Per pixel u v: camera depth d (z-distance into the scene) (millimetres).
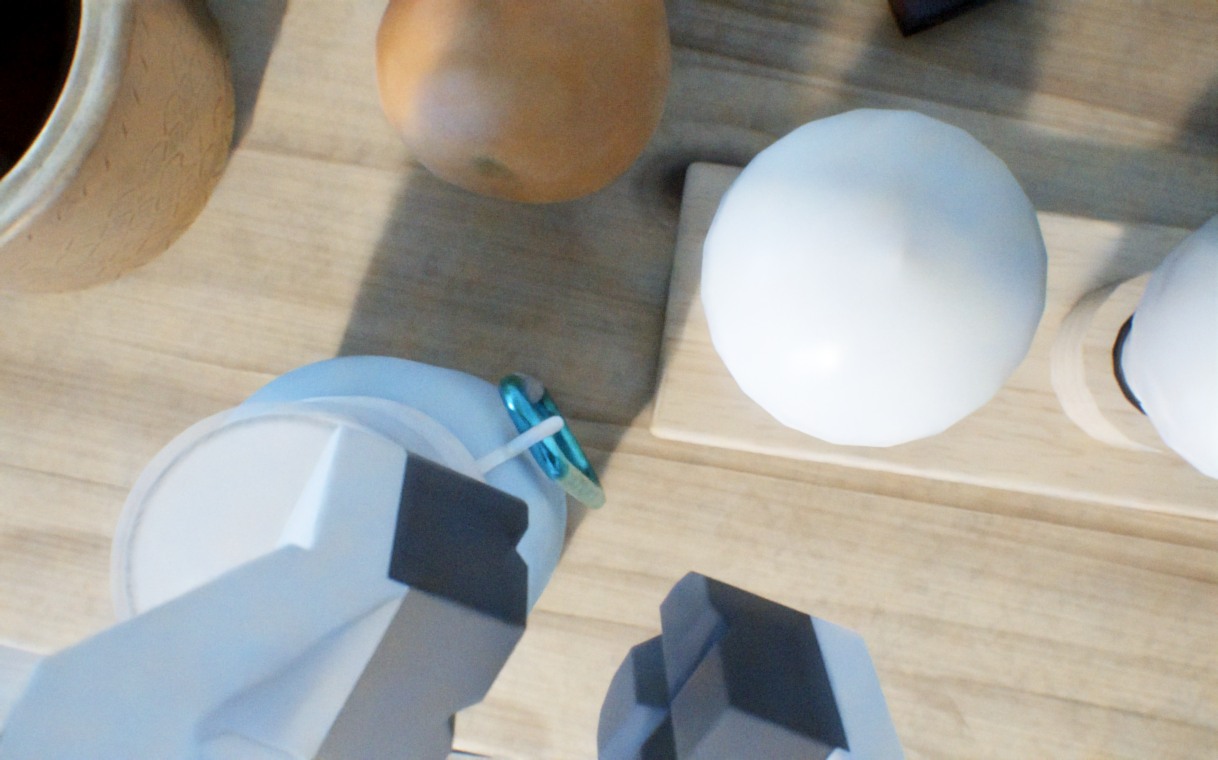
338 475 84
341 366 260
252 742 61
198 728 60
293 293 336
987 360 208
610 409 332
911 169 204
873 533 330
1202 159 328
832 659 96
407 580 79
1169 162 328
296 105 337
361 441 89
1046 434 317
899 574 329
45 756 55
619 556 332
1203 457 225
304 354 335
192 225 337
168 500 206
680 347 320
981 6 329
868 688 95
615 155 288
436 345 334
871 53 331
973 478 317
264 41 337
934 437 318
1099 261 317
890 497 330
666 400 320
